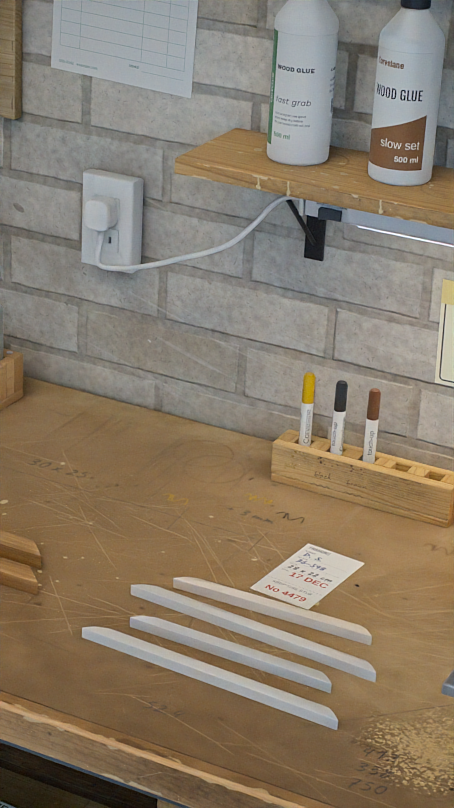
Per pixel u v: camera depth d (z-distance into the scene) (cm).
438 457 209.8
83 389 230.2
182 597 181.9
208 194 211.5
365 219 188.1
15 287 229.4
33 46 215.3
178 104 209.1
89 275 223.4
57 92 216.1
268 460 213.7
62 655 172.8
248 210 209.8
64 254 224.0
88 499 202.3
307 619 179.5
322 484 205.7
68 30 212.2
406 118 185.7
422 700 168.9
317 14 187.6
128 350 224.8
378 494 202.7
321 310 210.1
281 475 208.0
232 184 192.3
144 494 204.1
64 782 220.3
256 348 216.0
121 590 184.5
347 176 191.3
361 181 189.9
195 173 193.8
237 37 202.6
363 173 192.6
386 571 190.8
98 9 209.3
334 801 154.1
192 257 204.7
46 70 215.7
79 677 169.5
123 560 190.1
